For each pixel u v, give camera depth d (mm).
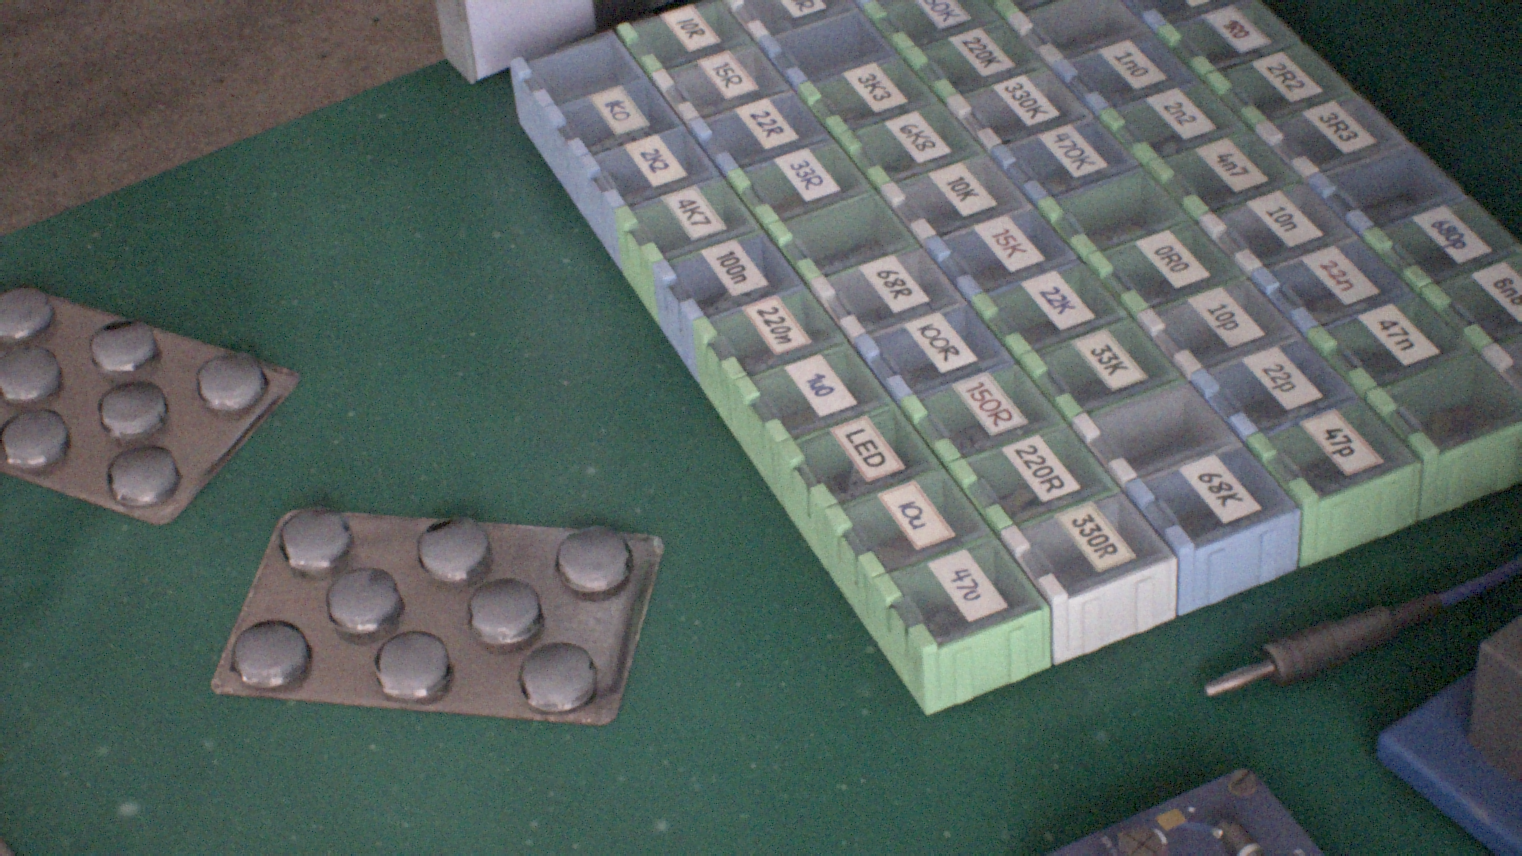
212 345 769
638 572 695
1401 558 680
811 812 639
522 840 639
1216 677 658
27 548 718
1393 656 659
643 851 634
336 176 818
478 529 704
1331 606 671
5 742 672
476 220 799
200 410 750
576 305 770
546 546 704
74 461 739
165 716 674
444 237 795
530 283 778
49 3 2353
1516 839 604
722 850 633
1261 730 646
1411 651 659
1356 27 833
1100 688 658
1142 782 638
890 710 658
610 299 770
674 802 644
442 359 758
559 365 753
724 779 647
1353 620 655
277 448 738
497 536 708
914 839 631
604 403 741
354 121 836
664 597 689
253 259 794
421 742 662
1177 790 635
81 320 780
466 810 646
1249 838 605
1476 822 611
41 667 688
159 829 649
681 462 723
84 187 2171
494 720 665
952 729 653
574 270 780
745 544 700
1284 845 610
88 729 673
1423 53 821
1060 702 656
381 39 2281
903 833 632
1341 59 822
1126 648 667
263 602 698
